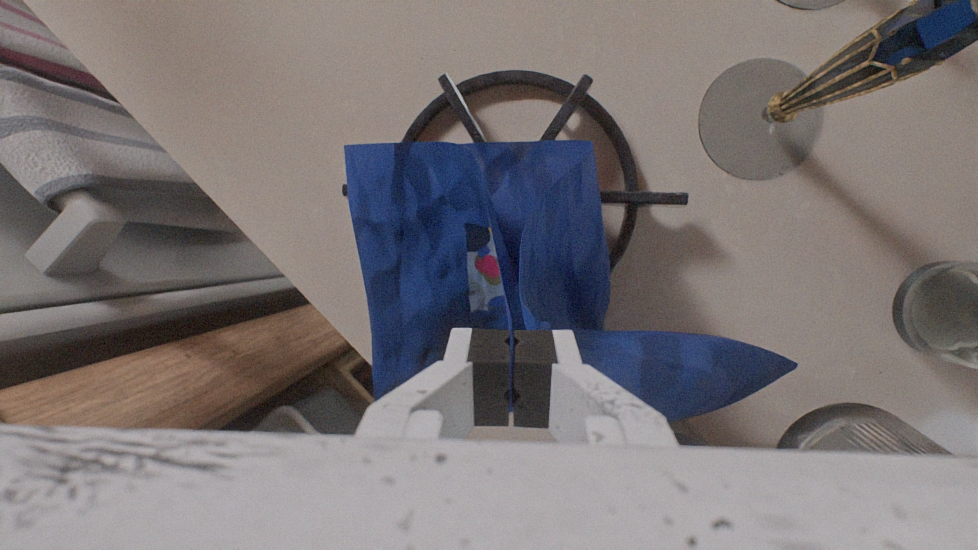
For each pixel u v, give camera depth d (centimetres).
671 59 28.3
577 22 28.5
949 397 28.4
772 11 27.6
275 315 53.4
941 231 27.7
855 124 27.7
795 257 28.5
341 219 30.6
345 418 66.1
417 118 28.8
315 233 30.8
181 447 5.5
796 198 28.2
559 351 9.1
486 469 5.0
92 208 31.8
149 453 5.3
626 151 28.0
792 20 27.6
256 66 30.3
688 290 29.1
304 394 66.3
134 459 5.2
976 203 27.5
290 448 5.4
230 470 5.1
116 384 30.7
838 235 28.2
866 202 28.0
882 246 28.1
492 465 5.1
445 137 29.7
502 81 28.4
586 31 28.5
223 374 39.4
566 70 28.8
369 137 30.0
